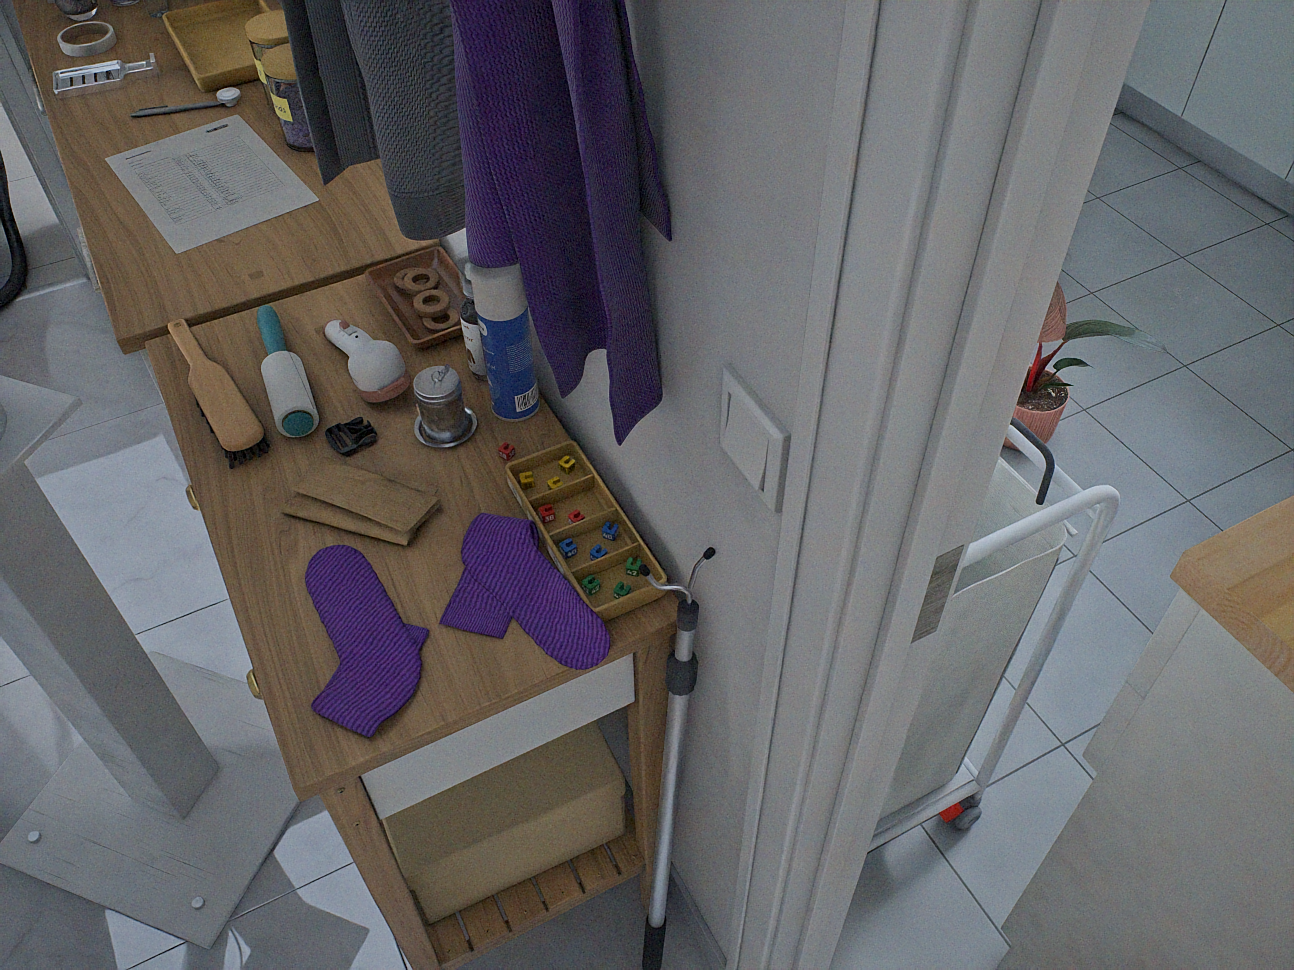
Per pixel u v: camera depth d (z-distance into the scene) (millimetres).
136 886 1698
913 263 556
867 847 1186
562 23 632
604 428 1157
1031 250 587
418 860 1339
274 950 1644
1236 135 2860
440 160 998
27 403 1239
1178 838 1111
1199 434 2344
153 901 1683
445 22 918
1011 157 517
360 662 1032
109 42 1862
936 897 1687
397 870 1177
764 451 791
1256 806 993
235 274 1445
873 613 797
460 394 1204
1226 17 2766
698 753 1288
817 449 707
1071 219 586
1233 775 1005
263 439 1221
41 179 2526
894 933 1652
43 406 1235
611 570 1107
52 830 1761
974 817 1733
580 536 1137
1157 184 2976
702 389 876
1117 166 3036
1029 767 1831
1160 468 2279
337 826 1060
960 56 474
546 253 837
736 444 827
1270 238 2808
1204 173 3009
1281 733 934
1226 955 1110
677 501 1029
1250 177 2934
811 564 779
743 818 1215
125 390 2469
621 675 1145
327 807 1029
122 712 1555
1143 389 2439
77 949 1648
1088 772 1824
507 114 737
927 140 501
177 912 1671
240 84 1777
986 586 1221
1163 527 2174
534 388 1241
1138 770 1129
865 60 511
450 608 1077
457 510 1167
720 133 696
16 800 1809
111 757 1655
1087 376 2469
